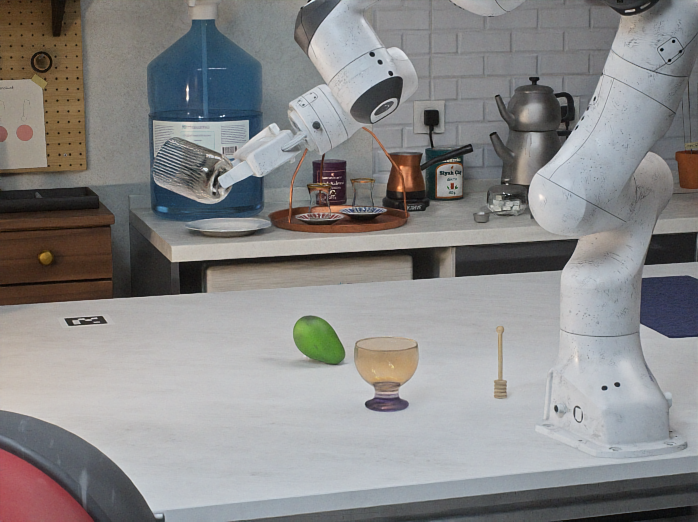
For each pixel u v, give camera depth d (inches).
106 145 145.67
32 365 99.24
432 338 106.14
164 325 110.94
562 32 157.06
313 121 84.64
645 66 77.21
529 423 85.06
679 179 159.25
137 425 85.23
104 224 128.85
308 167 151.82
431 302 118.47
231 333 108.16
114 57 144.52
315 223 132.94
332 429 84.17
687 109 162.66
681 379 94.44
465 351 102.22
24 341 106.14
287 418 86.42
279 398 90.70
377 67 81.59
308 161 151.72
